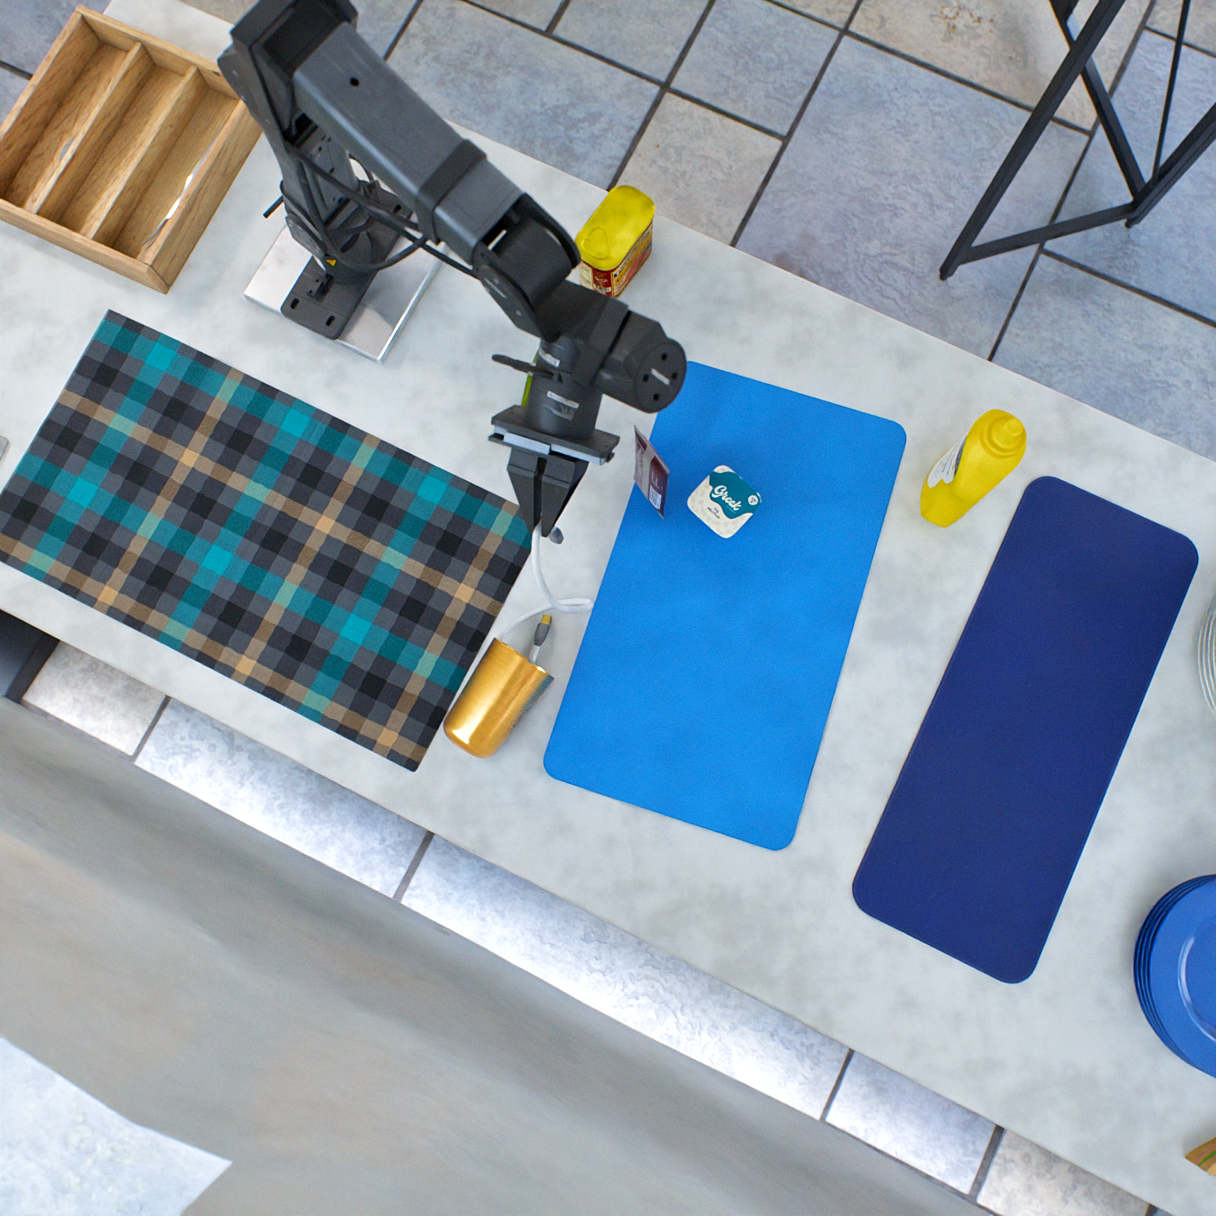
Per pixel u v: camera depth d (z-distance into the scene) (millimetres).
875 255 1956
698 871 1023
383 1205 681
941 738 1042
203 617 1073
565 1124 1020
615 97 2022
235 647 1067
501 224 744
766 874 1022
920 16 2049
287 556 1084
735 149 1999
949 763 1037
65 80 1168
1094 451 1098
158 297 1141
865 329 1126
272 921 1250
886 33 2043
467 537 1086
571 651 1064
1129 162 1902
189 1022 871
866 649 1062
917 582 1074
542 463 844
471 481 1099
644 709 1050
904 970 1004
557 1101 1080
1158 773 1036
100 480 1101
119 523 1092
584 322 754
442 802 1038
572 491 888
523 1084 1073
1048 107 1441
